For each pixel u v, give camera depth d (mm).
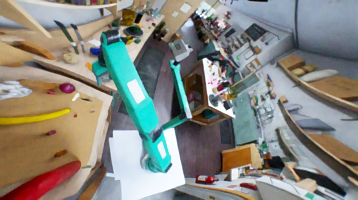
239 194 597
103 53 236
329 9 1571
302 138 1850
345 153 1501
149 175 667
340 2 1480
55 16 612
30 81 472
